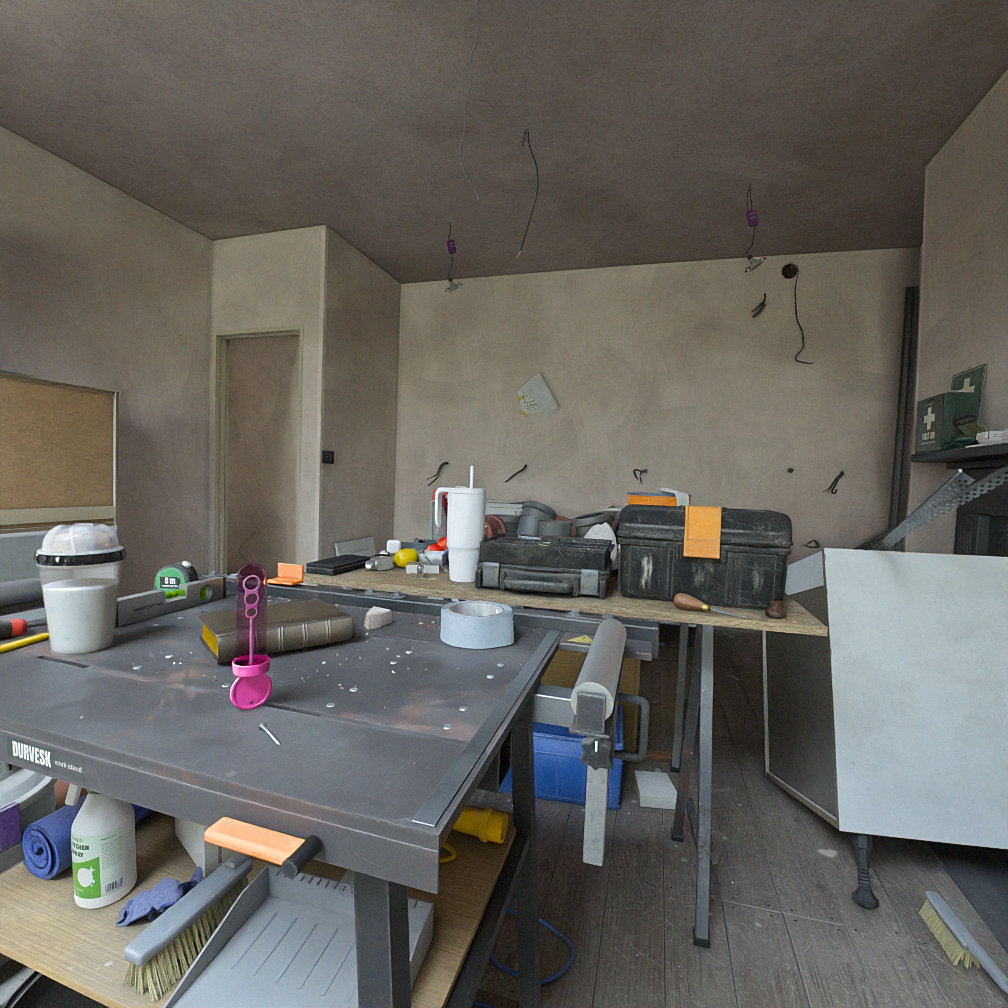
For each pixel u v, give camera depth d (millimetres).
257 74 2030
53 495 2369
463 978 602
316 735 480
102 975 567
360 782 409
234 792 400
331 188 2870
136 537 3140
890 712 1296
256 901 670
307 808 381
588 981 1030
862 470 3400
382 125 2330
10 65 1968
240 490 4841
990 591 1330
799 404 3493
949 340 2202
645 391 3777
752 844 1455
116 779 438
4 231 2390
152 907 657
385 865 364
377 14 1745
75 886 656
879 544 1408
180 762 424
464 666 675
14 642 665
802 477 3505
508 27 1785
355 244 3576
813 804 1408
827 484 3463
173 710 516
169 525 3360
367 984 408
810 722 1485
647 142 2385
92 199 2771
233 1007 538
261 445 4754
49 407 2334
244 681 522
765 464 3568
